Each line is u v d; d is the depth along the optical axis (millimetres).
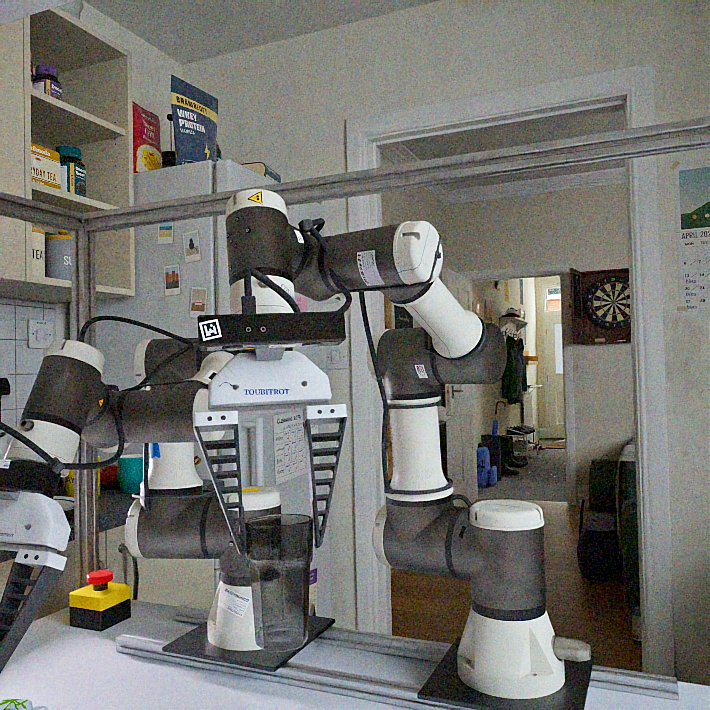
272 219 654
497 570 788
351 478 2378
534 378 11011
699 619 1933
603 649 2824
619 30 2044
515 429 8481
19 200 1078
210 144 2076
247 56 2581
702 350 1941
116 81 1966
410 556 859
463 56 2239
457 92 2245
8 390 1865
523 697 760
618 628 3046
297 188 1029
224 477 597
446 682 804
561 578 3784
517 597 782
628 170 2065
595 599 3431
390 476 3902
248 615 919
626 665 2668
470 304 6103
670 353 1974
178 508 955
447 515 850
